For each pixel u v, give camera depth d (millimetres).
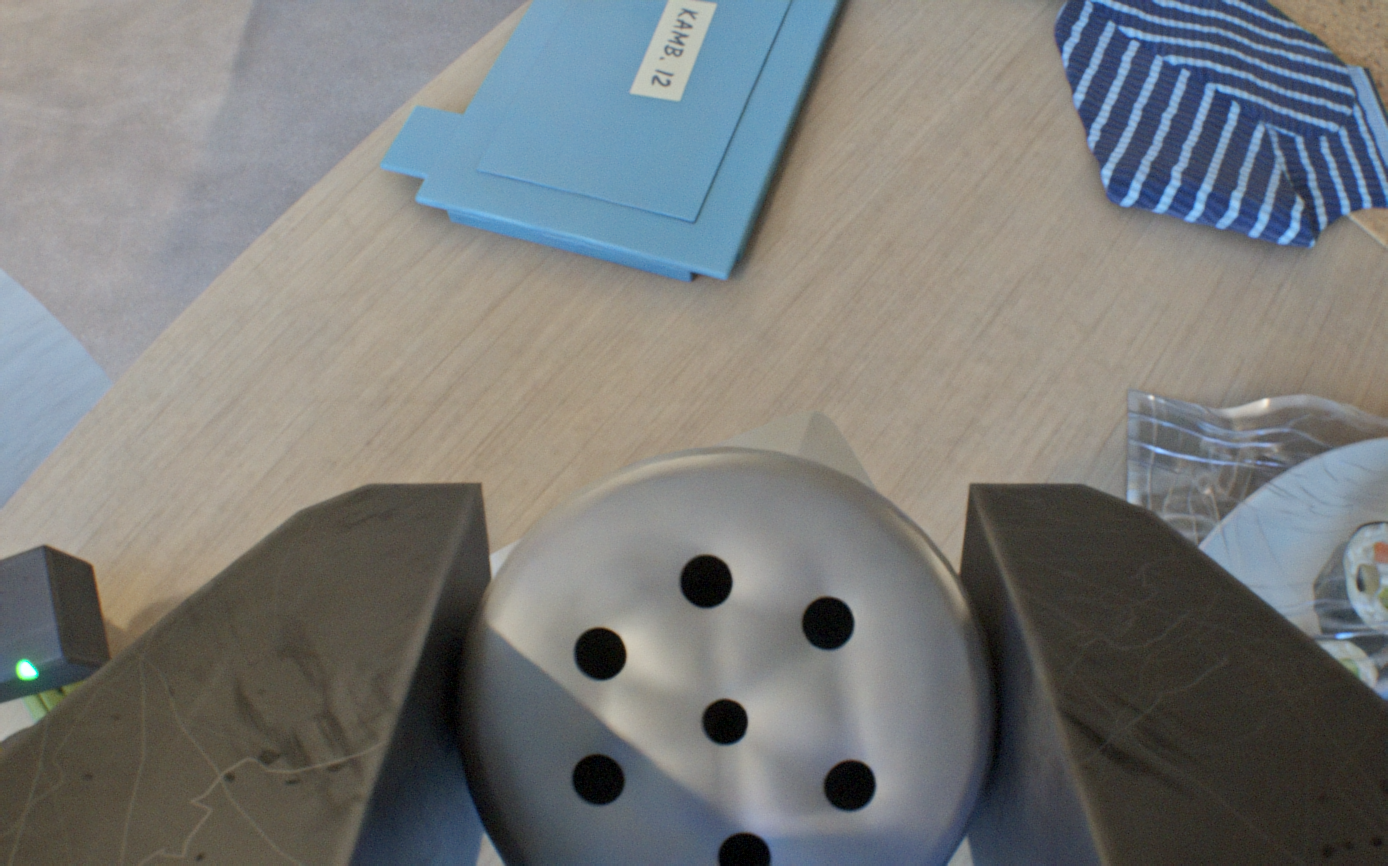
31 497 418
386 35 1584
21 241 1446
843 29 517
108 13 1667
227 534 409
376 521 91
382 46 1574
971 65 505
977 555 92
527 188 464
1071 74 497
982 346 437
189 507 415
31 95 1590
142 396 439
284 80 1554
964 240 460
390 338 447
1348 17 521
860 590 82
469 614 91
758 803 79
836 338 440
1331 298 443
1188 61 489
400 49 1568
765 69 491
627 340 443
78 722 66
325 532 89
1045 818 68
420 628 77
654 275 456
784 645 81
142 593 398
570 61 496
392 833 66
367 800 62
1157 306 443
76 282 1405
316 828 59
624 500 83
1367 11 524
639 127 476
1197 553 86
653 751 80
